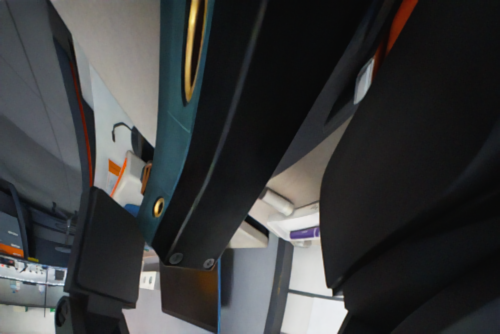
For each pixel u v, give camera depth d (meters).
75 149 1.376
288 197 0.196
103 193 0.056
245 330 0.490
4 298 2.744
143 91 0.137
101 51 0.133
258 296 0.458
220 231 0.052
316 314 0.309
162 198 0.052
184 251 0.054
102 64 0.137
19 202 2.268
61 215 2.502
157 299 0.882
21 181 2.091
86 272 0.053
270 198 0.189
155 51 0.124
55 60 1.033
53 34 0.976
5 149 1.723
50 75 1.087
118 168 0.832
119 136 0.701
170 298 0.656
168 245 0.052
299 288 0.339
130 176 0.214
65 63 0.992
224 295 0.552
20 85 1.204
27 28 1.010
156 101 0.138
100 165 0.860
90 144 1.006
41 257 2.834
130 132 0.675
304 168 0.162
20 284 2.796
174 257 0.055
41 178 1.879
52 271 3.016
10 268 2.665
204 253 0.058
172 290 0.633
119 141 0.718
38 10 0.954
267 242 0.407
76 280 0.051
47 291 3.056
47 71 1.082
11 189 2.228
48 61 1.050
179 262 0.057
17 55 1.104
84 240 0.052
